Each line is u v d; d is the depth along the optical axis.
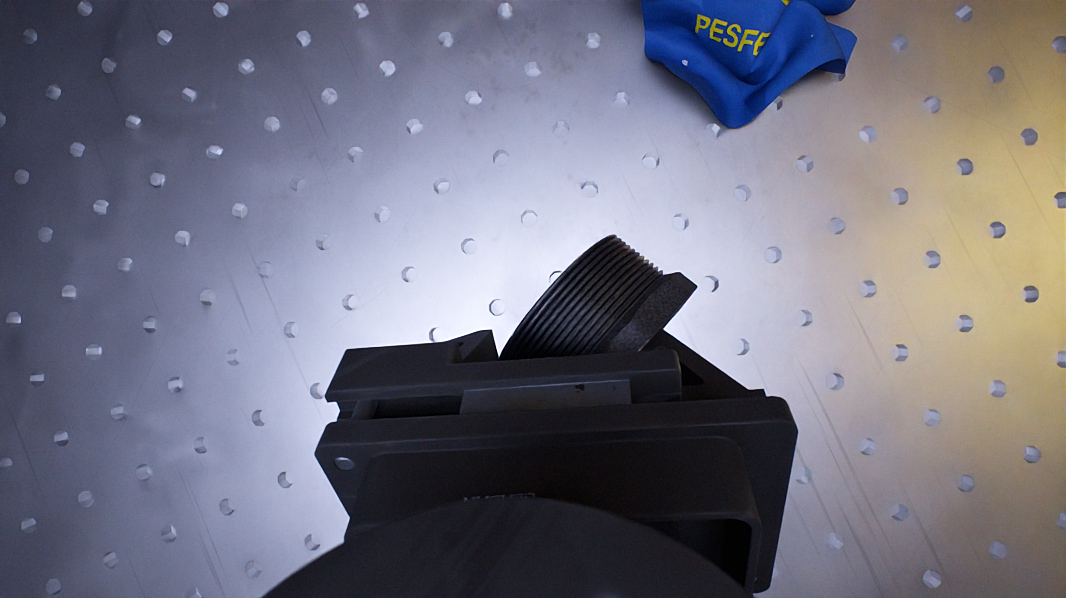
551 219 0.443
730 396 0.160
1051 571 0.413
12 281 0.466
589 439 0.126
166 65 0.465
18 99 0.471
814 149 0.434
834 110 0.434
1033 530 0.415
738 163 0.437
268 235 0.455
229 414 0.451
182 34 0.466
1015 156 0.425
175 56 0.465
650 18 0.429
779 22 0.405
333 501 0.444
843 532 0.422
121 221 0.462
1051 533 0.414
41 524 0.457
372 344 0.447
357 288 0.449
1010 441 0.418
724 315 0.433
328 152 0.455
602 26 0.446
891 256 0.428
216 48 0.464
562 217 0.443
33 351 0.462
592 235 0.441
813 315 0.429
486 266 0.444
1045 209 0.423
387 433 0.133
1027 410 0.418
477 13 0.452
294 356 0.450
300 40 0.468
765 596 0.423
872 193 0.430
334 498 0.444
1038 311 0.420
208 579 0.447
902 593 0.418
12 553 0.457
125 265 0.469
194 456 0.452
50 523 0.456
